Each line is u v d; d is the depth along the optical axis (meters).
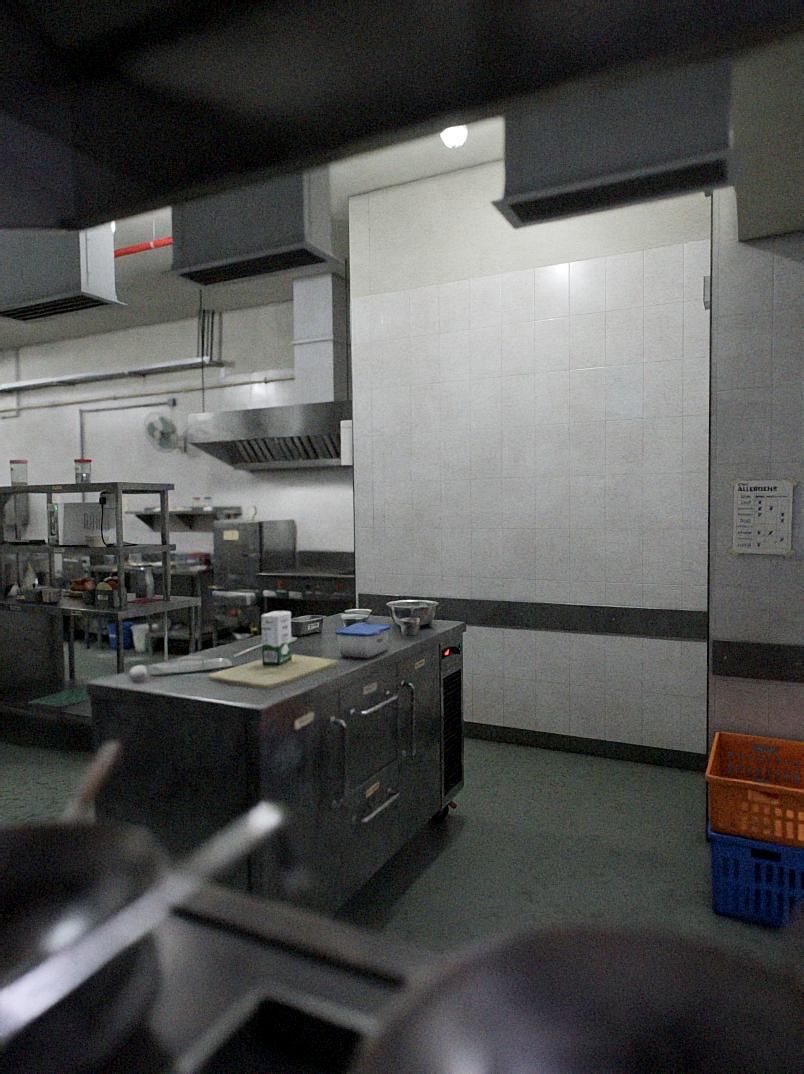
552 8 1.108
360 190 4.441
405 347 4.402
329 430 5.701
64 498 8.336
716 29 0.967
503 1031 0.653
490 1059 0.633
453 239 4.226
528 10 1.125
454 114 1.141
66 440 8.273
